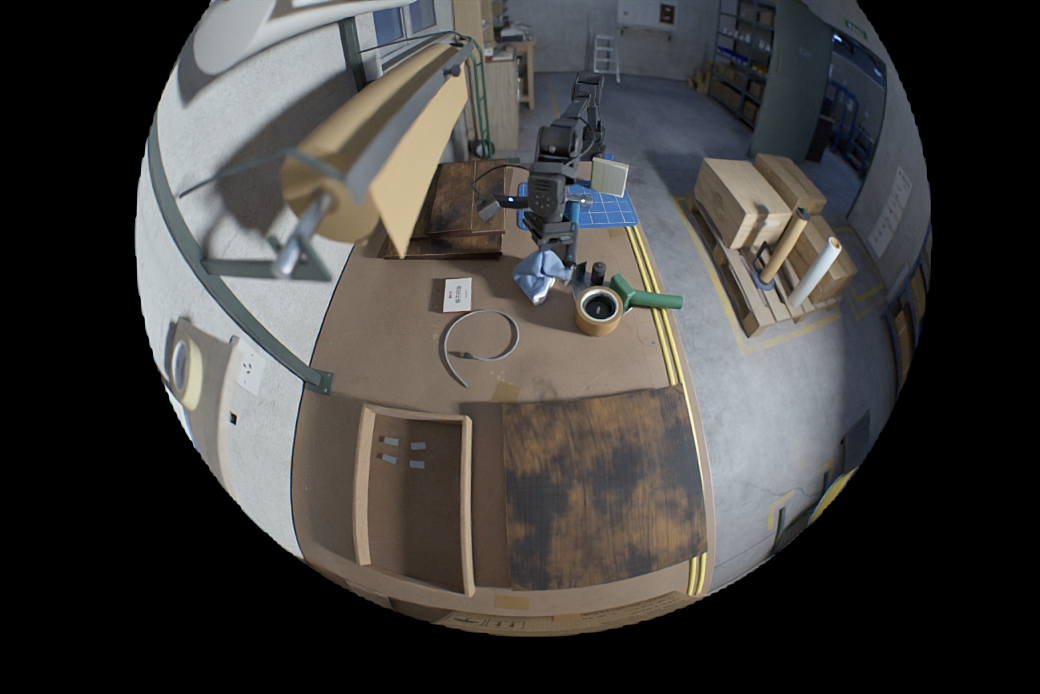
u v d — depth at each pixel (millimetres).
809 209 1506
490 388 563
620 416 479
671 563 230
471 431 486
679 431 440
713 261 1804
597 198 985
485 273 780
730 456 929
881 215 1446
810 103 2234
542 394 553
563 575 249
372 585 163
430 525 338
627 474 395
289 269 214
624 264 787
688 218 2114
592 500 366
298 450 398
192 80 168
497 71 2338
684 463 391
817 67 1882
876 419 516
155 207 136
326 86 659
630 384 556
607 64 4974
